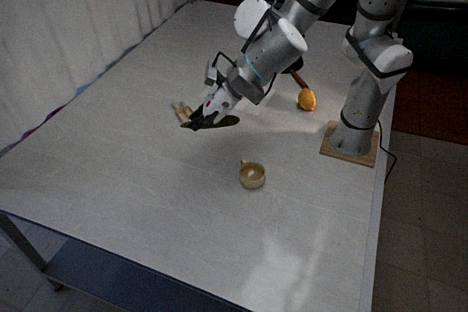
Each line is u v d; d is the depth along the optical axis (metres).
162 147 1.340
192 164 1.278
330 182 1.222
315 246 1.048
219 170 1.258
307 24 0.909
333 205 1.153
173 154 1.314
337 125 1.315
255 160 1.294
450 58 2.949
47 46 1.359
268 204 1.153
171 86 1.625
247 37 0.847
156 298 1.505
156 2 1.952
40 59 1.356
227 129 1.415
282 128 1.421
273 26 0.812
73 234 1.075
